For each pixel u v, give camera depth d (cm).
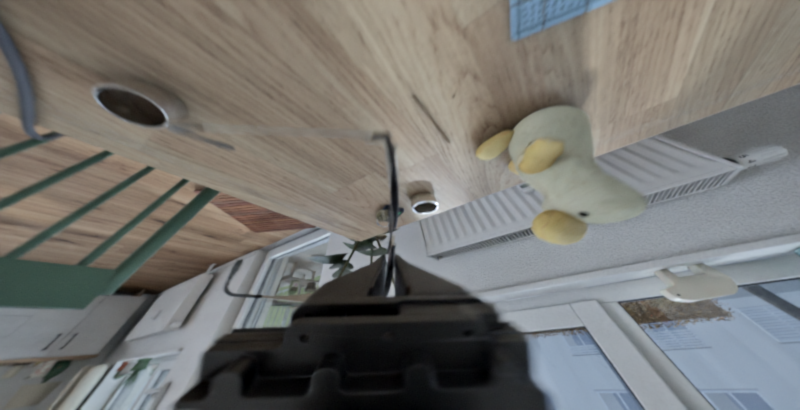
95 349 200.8
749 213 47.1
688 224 51.2
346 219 39.7
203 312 165.8
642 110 24.9
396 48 17.5
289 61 17.6
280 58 17.4
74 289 32.8
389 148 8.6
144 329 179.9
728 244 45.8
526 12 16.1
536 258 64.2
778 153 44.5
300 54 17.3
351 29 16.2
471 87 20.8
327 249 141.5
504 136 23.7
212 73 17.9
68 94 18.3
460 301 6.6
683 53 19.9
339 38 16.6
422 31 16.7
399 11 15.6
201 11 14.7
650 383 45.8
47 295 30.9
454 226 75.0
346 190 32.5
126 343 215.9
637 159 56.5
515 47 18.2
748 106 60.5
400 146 26.2
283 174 28.5
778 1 17.1
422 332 5.2
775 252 45.2
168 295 208.2
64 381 200.2
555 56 19.1
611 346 52.0
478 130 25.2
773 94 59.2
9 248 152.4
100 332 208.0
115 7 14.2
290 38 16.4
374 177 30.6
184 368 128.2
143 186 113.0
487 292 62.7
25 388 175.0
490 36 17.4
